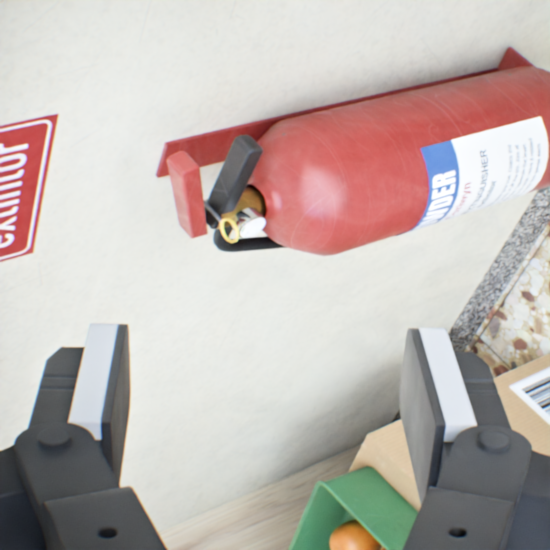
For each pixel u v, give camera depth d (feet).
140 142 3.601
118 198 3.761
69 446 0.589
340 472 7.046
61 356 0.697
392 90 4.238
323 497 5.680
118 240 3.948
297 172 3.620
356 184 3.630
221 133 3.792
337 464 7.084
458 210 4.030
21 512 0.580
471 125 3.948
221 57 3.511
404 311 5.967
